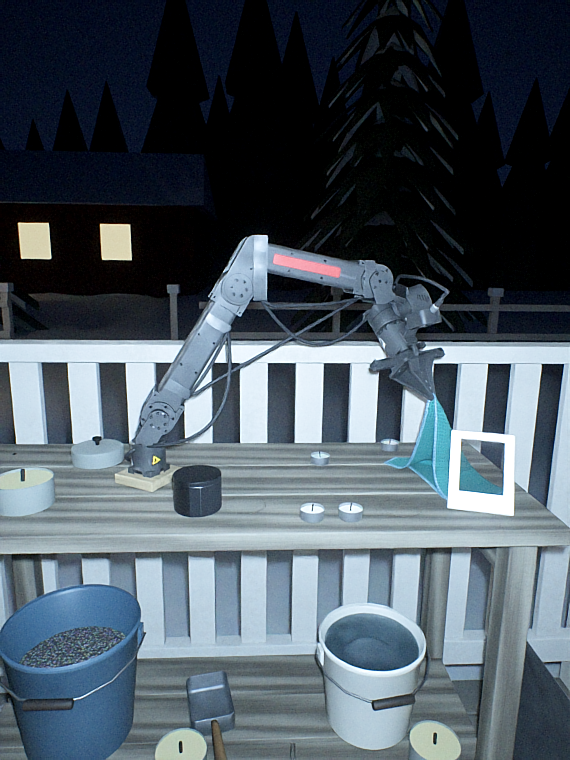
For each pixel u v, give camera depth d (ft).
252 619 4.429
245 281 2.965
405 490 3.097
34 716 3.031
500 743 2.974
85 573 4.269
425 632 4.090
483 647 4.555
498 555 2.859
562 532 2.657
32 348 3.802
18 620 3.398
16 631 3.376
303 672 3.960
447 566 3.965
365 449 3.788
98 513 2.764
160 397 3.051
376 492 3.067
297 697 3.730
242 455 3.638
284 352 3.898
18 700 2.944
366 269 3.132
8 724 3.483
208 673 3.763
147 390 3.990
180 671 3.956
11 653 3.301
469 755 3.301
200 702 3.669
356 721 3.288
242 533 2.578
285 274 3.058
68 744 3.084
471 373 4.088
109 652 3.052
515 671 2.881
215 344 3.048
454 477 2.884
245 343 3.960
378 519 2.736
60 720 3.027
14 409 3.970
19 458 3.532
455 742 3.234
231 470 3.369
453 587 4.461
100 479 3.202
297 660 4.080
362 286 3.150
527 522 2.723
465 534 2.633
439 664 4.057
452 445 2.940
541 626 4.581
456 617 4.521
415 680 3.311
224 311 3.020
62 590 3.647
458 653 4.555
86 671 2.990
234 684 3.839
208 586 4.347
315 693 3.807
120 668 3.170
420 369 3.164
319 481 3.212
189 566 4.302
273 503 2.906
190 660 4.067
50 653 3.427
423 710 3.633
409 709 3.358
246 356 3.890
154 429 3.028
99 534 2.549
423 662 4.076
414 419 4.141
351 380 4.059
